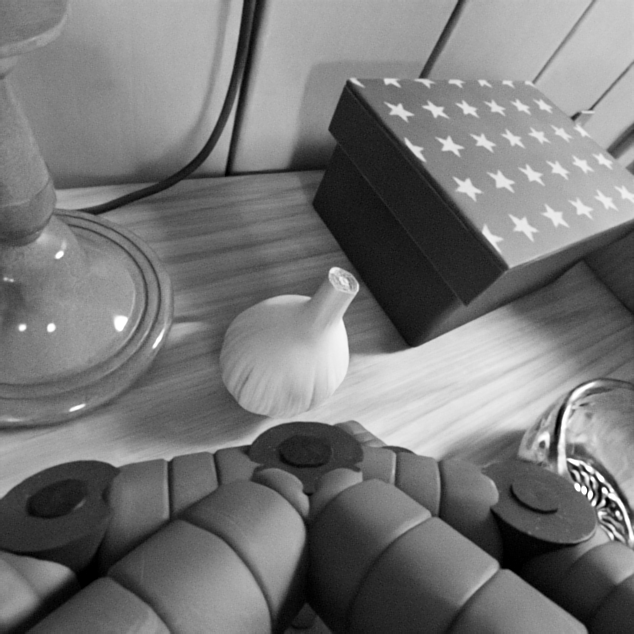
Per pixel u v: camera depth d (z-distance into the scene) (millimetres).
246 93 227
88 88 187
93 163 219
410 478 62
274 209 255
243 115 238
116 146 217
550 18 278
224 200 246
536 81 332
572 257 222
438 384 223
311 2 198
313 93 243
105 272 171
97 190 221
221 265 220
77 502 55
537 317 280
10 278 134
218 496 57
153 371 178
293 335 153
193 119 224
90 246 178
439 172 182
